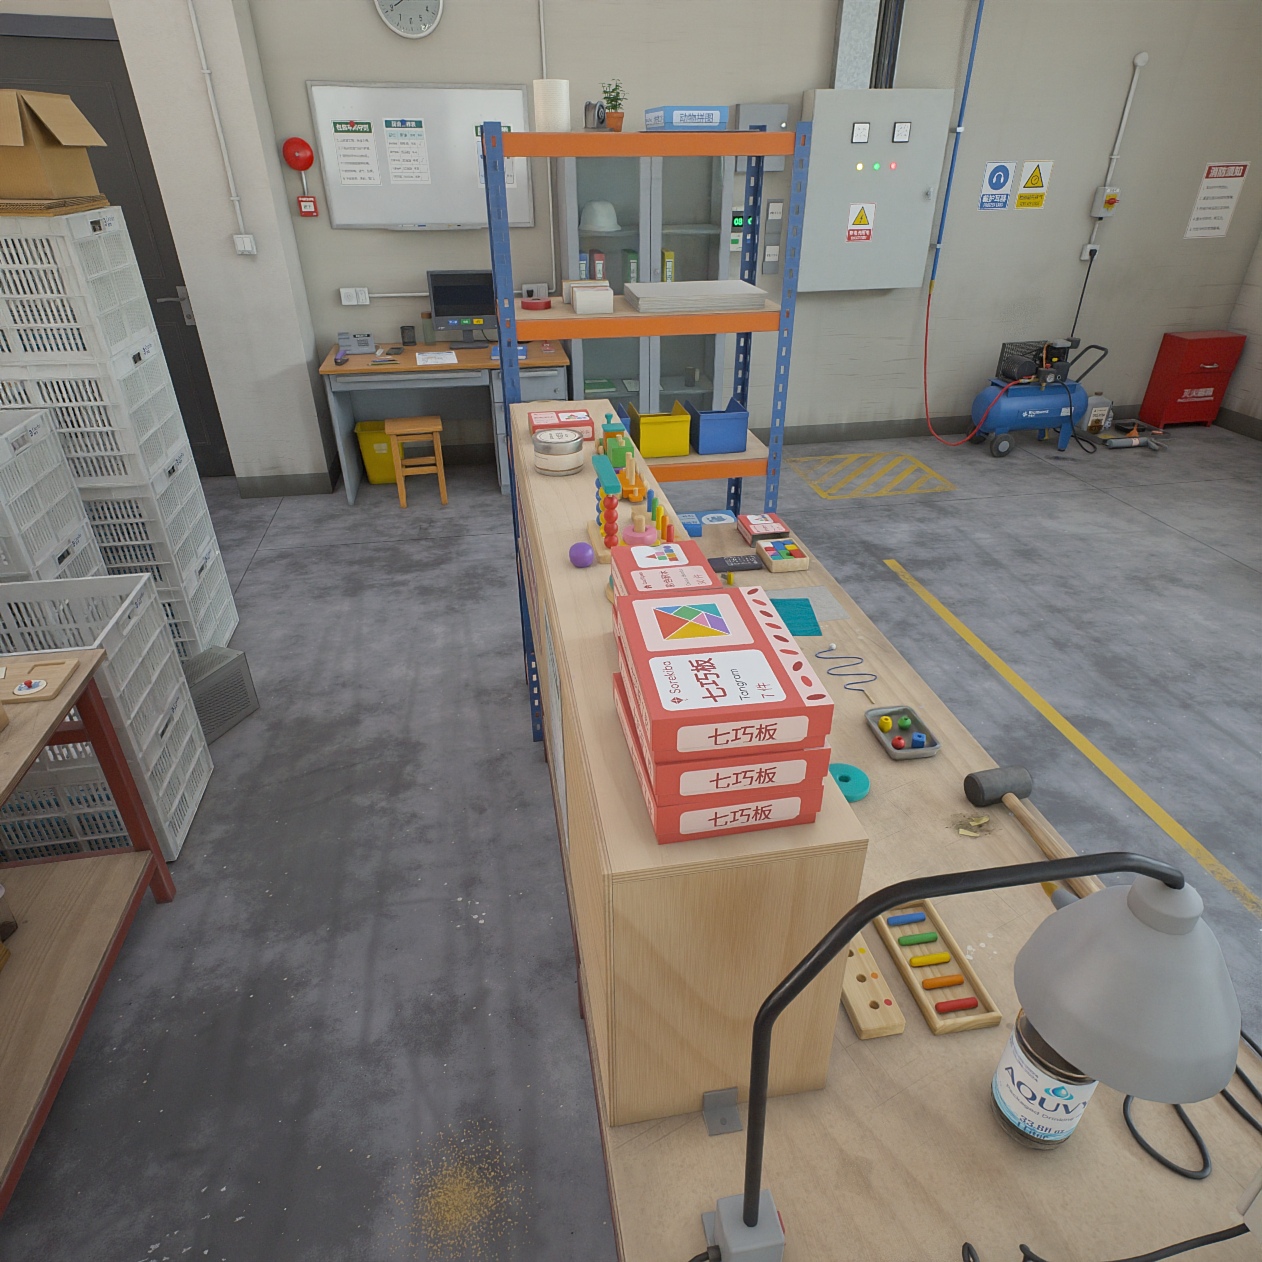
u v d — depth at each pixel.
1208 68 5.019
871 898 0.617
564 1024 1.939
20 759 1.598
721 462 2.482
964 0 4.620
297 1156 1.696
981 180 5.090
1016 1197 0.906
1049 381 5.254
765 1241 0.802
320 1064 1.861
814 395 5.567
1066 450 5.563
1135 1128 0.962
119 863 2.123
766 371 5.428
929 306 5.348
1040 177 5.142
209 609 3.269
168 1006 1.990
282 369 4.542
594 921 0.909
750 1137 0.740
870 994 1.090
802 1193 0.907
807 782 0.785
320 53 4.234
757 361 5.385
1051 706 3.032
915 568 4.026
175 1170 1.678
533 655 2.684
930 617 3.607
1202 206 5.413
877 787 1.472
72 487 2.662
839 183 4.766
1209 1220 0.891
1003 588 3.841
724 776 0.761
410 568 4.042
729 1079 0.961
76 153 2.603
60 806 2.236
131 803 2.085
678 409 2.591
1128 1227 0.884
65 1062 1.705
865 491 4.930
